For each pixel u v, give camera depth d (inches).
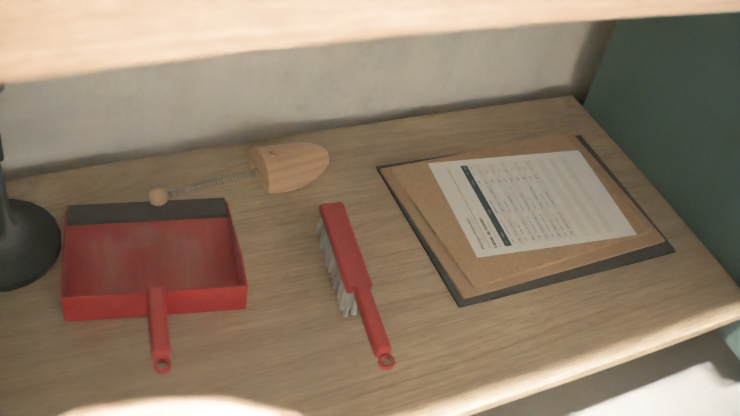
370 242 48.15
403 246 48.33
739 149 48.72
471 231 49.24
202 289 41.28
